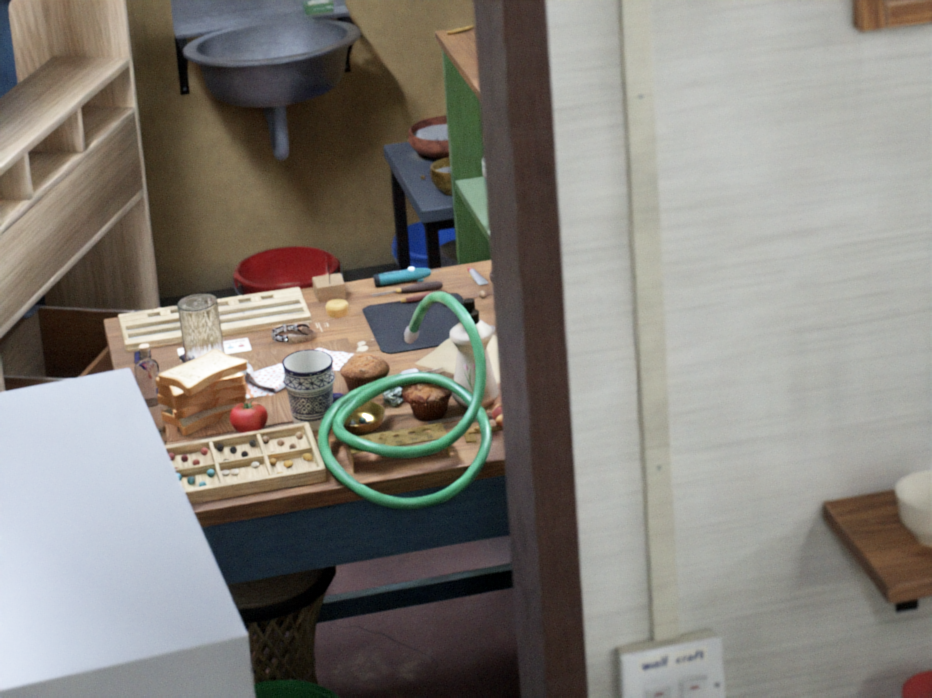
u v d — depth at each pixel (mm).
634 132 2127
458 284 4423
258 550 3759
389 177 6217
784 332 2228
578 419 2205
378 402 3998
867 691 2356
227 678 2384
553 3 2090
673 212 2170
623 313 2186
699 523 2263
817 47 2158
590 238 2159
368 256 6263
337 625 4872
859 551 2195
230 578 3761
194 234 6140
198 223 6135
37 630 2410
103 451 2761
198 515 3696
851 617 2328
